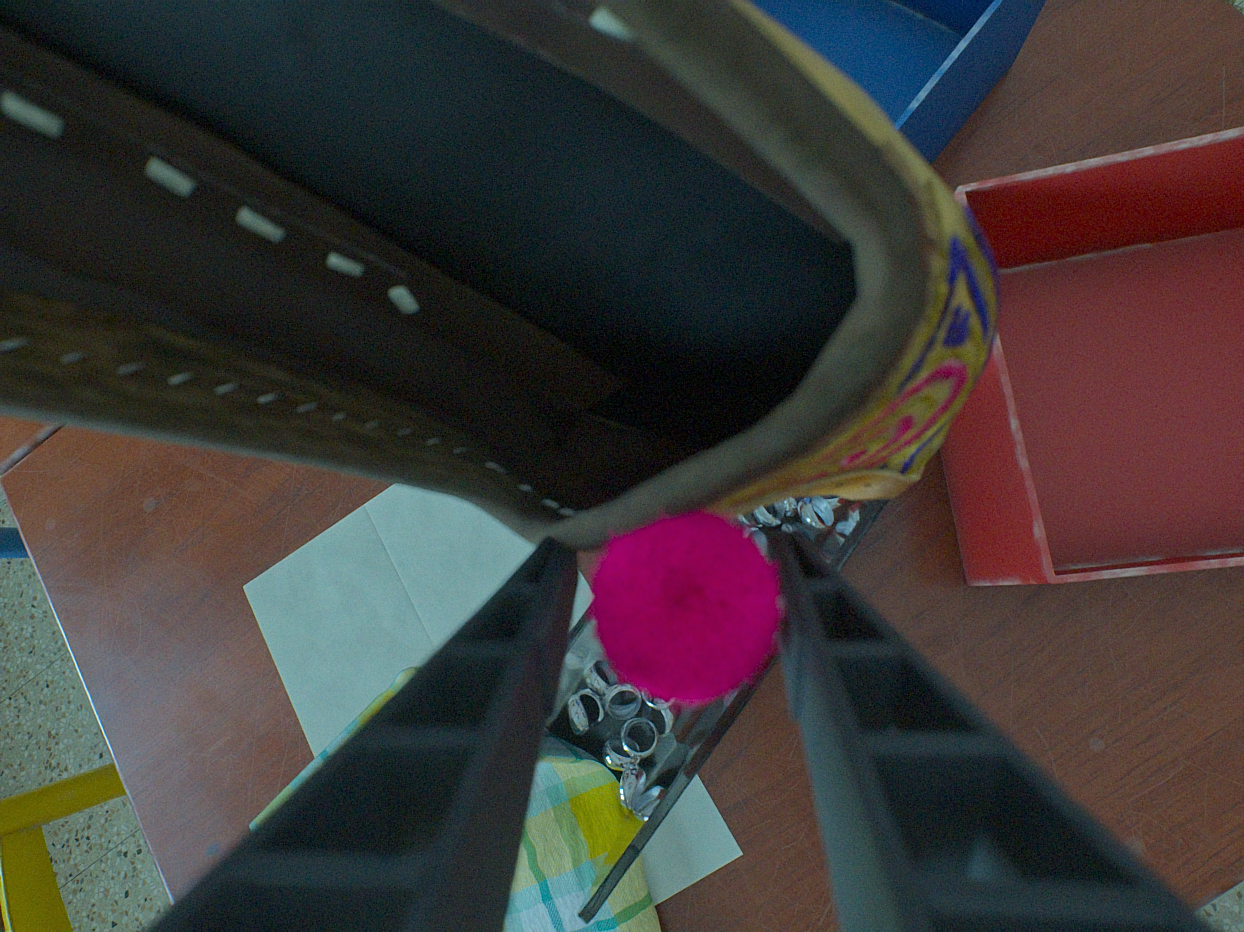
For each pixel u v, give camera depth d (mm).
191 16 66
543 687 82
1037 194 306
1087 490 352
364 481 444
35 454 506
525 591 89
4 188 76
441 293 105
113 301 85
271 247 92
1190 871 318
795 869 352
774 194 91
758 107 52
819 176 60
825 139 57
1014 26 340
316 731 420
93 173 79
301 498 452
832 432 79
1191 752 326
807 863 352
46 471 501
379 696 413
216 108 75
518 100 78
